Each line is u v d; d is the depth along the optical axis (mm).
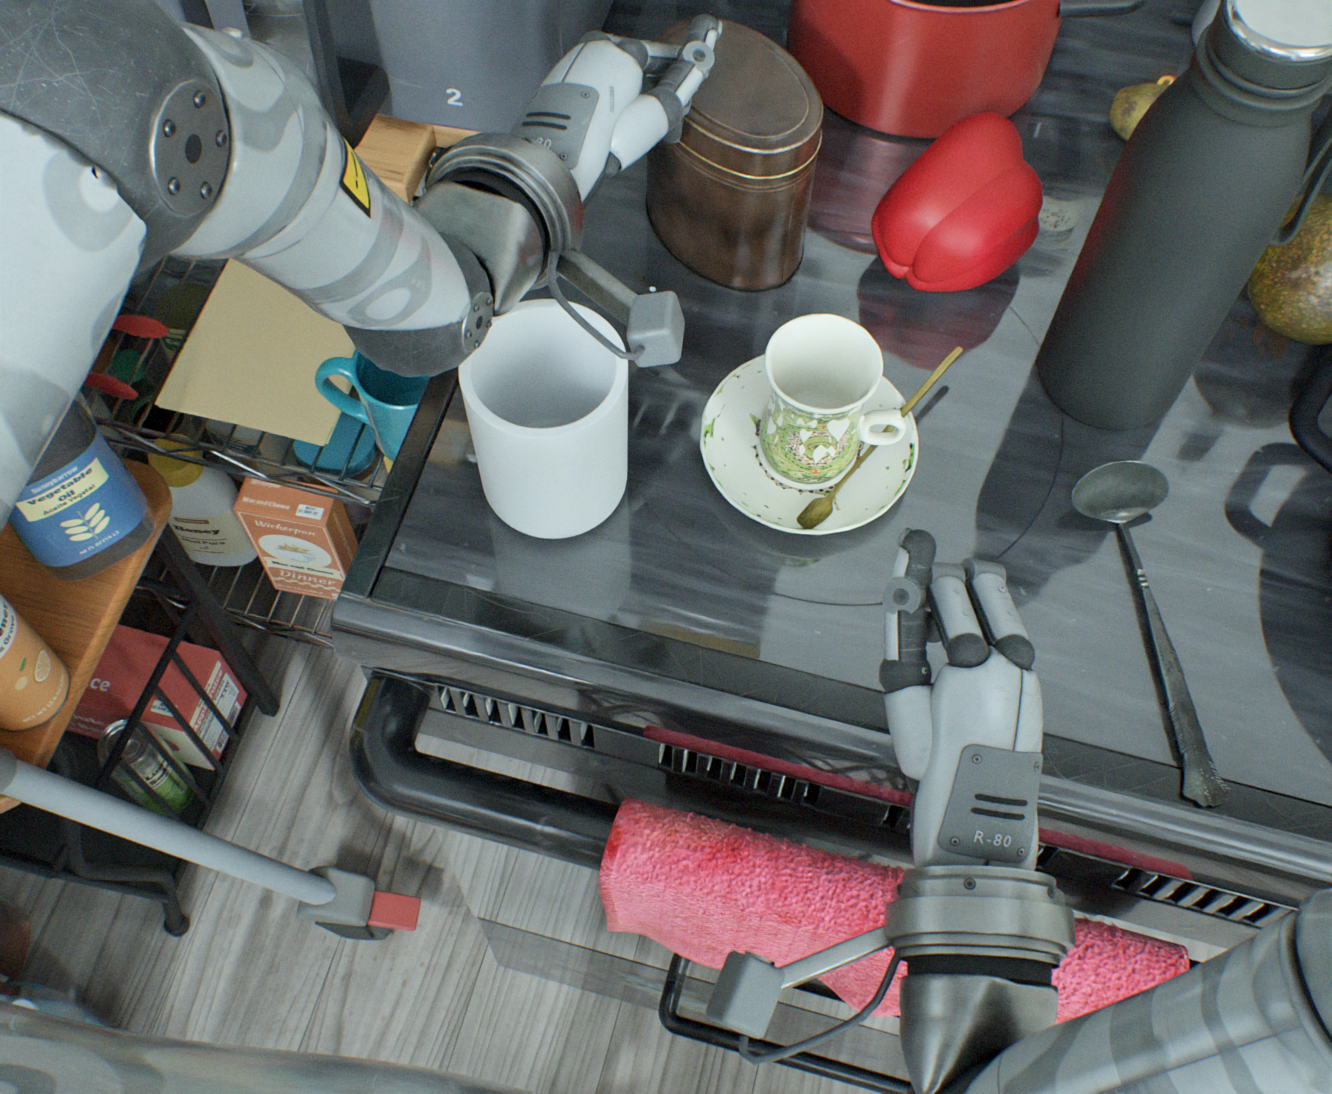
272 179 384
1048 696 686
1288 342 777
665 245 801
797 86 711
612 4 889
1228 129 580
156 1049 251
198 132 342
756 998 514
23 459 315
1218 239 615
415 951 1528
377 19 731
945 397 761
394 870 1567
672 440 748
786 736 677
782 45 874
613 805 729
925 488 736
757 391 752
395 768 730
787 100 707
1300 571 716
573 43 783
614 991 1397
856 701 681
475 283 542
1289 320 733
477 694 715
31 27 316
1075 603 708
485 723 777
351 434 1496
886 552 720
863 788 687
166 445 1405
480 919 1267
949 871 513
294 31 665
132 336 1879
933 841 525
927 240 744
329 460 1482
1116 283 664
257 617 1541
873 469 732
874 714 678
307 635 1691
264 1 656
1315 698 686
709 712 681
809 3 809
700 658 690
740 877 703
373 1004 1504
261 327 1253
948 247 739
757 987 514
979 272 757
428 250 501
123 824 1146
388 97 779
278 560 1481
